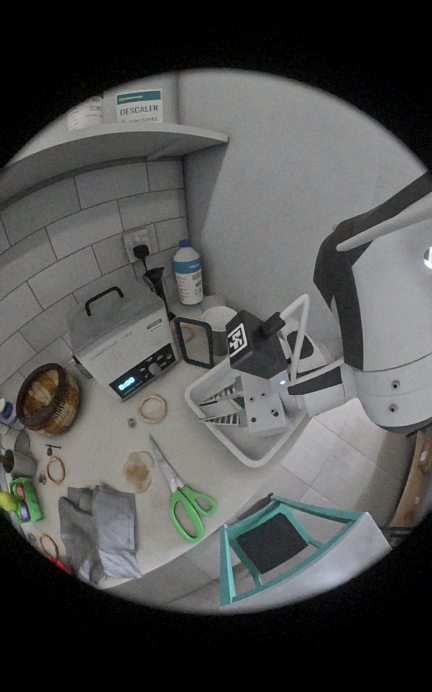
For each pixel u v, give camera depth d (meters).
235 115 0.171
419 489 0.361
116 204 0.324
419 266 0.054
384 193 0.126
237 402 0.366
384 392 0.079
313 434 1.060
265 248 0.383
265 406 0.189
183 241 0.463
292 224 0.297
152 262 0.513
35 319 0.312
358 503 0.611
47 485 0.195
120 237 0.391
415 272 0.055
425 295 0.053
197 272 0.525
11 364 0.283
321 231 0.262
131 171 0.286
